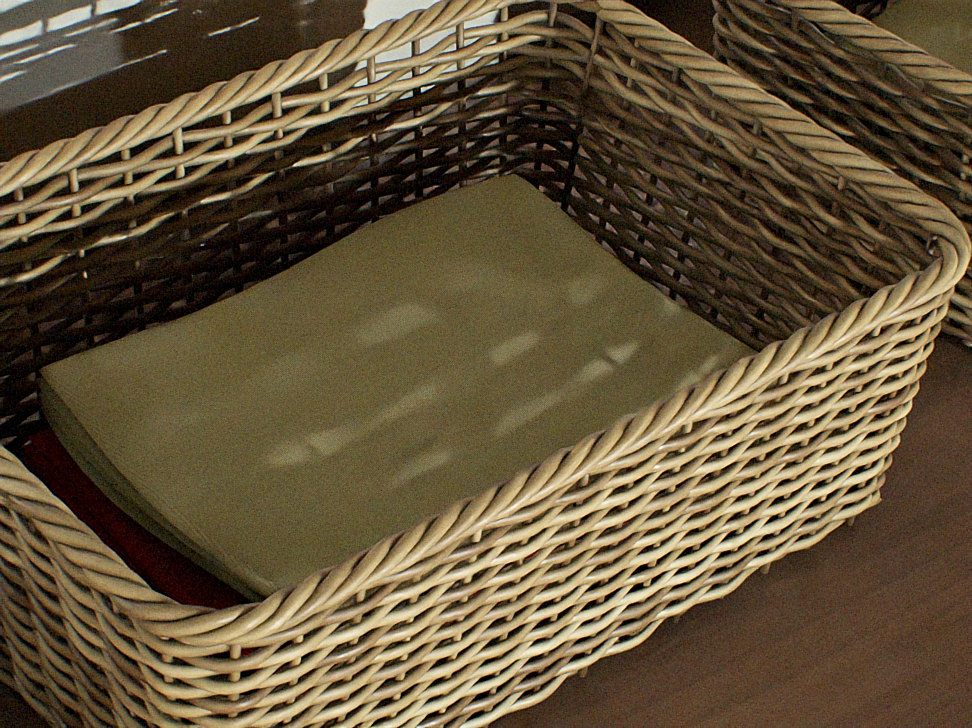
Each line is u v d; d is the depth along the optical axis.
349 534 0.896
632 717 0.940
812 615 0.988
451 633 0.862
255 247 1.047
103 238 0.995
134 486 0.913
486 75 1.094
